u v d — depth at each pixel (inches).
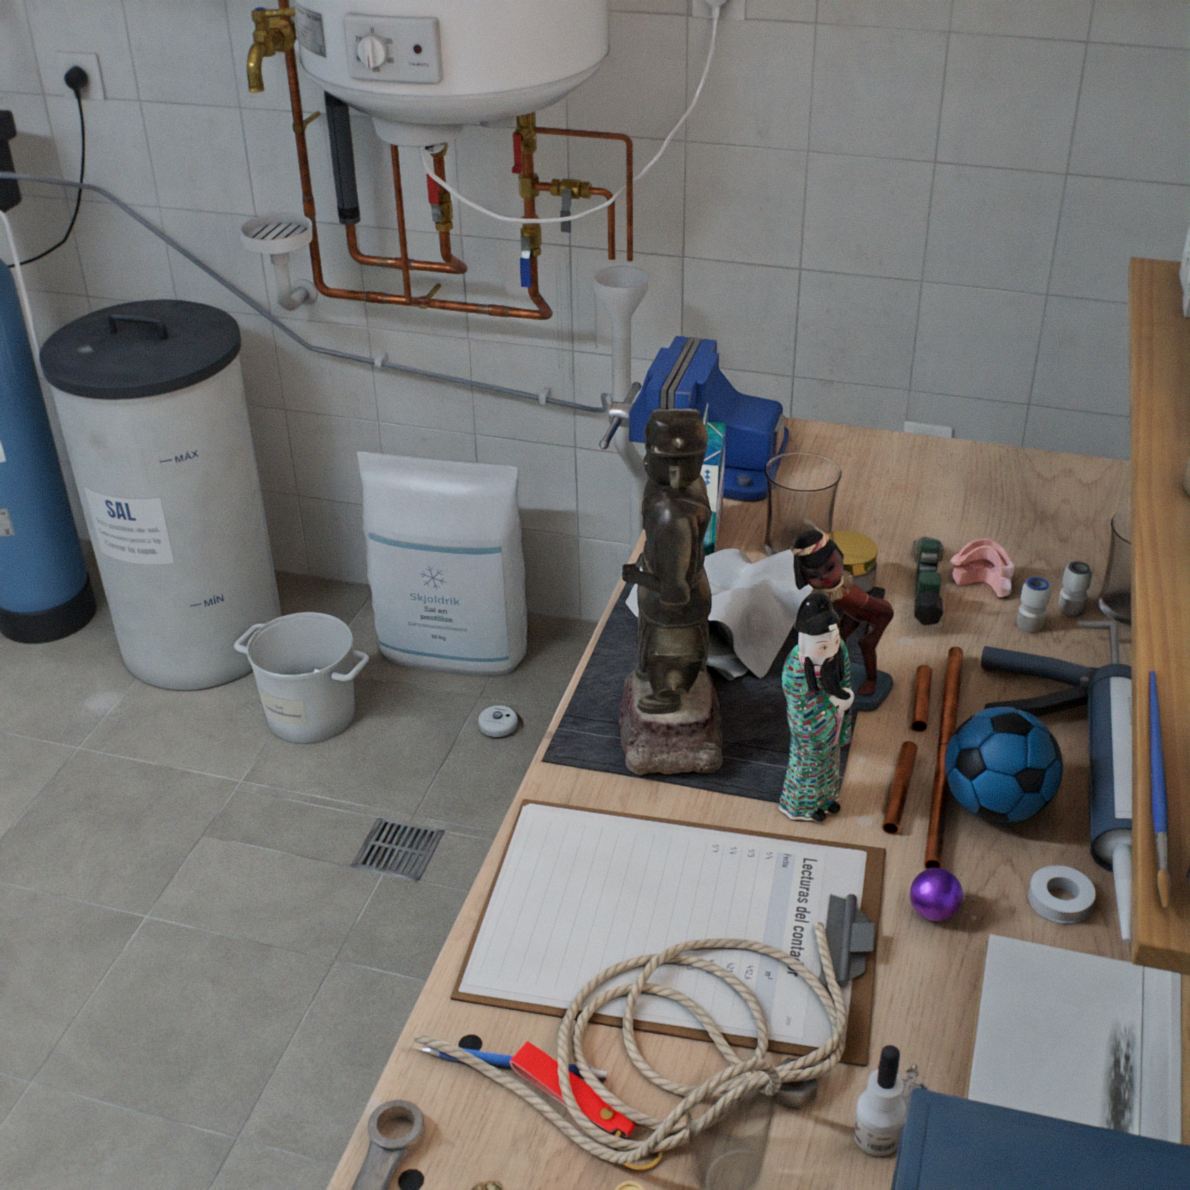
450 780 104.31
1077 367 96.02
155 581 106.69
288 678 103.50
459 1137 41.47
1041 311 94.61
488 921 47.77
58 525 114.23
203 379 99.56
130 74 103.22
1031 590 58.97
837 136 92.00
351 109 100.11
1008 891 48.66
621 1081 42.92
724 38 90.54
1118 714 52.76
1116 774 50.28
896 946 46.86
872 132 91.25
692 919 47.71
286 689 104.34
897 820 50.72
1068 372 96.39
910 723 55.61
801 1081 42.81
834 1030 43.39
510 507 106.33
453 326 107.48
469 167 100.11
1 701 112.10
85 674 114.65
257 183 105.33
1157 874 33.74
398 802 102.57
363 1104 82.71
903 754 53.40
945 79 88.25
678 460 47.48
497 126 83.49
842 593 53.11
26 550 113.15
